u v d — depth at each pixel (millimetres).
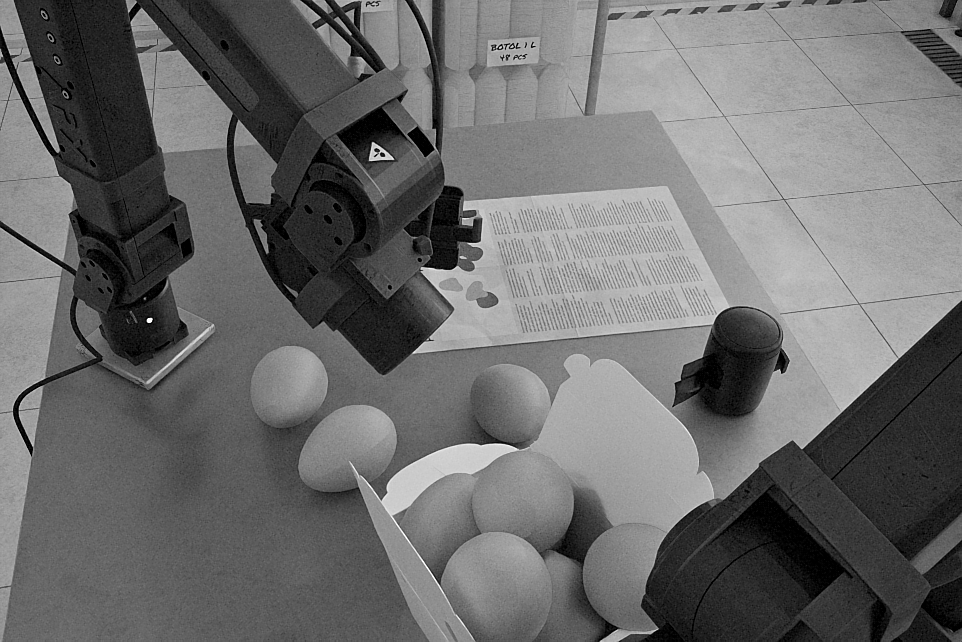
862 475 327
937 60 2994
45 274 2160
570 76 2861
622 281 896
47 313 2069
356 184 492
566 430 608
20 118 2616
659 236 947
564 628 529
